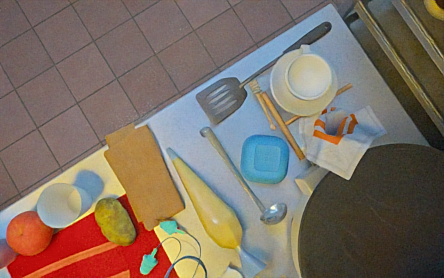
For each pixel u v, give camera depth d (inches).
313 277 26.04
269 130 33.07
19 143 67.79
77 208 32.31
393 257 26.17
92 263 31.81
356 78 33.54
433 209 26.51
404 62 37.98
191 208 32.37
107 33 69.91
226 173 32.68
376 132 32.68
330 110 32.82
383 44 37.94
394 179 26.73
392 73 43.75
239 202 32.42
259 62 33.71
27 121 68.21
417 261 26.14
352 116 32.53
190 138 33.01
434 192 26.63
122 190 32.55
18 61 69.38
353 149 26.61
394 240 26.29
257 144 31.17
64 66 69.26
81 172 32.71
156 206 31.47
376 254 26.19
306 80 32.75
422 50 38.33
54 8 70.43
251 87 32.89
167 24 70.06
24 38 69.83
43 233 29.76
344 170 26.61
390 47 37.56
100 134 67.93
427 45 32.27
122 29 69.97
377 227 26.39
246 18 70.14
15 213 32.36
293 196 32.46
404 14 32.68
